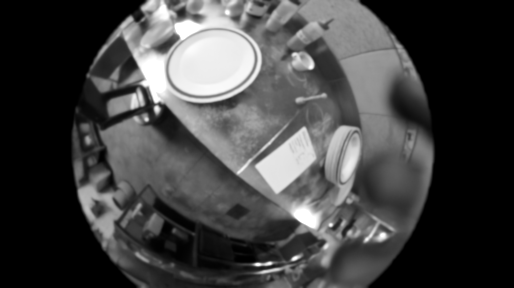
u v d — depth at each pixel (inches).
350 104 11.60
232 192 50.34
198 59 7.18
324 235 125.95
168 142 36.45
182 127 37.34
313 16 4.14
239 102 9.77
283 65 10.03
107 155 19.96
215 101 9.09
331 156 12.54
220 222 52.80
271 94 10.49
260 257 48.91
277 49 9.27
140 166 32.64
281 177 13.20
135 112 16.31
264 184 12.70
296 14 4.96
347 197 27.00
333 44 6.50
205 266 22.22
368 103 8.61
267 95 10.39
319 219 22.18
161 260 10.88
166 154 37.05
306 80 11.33
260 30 7.91
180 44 5.60
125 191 24.32
